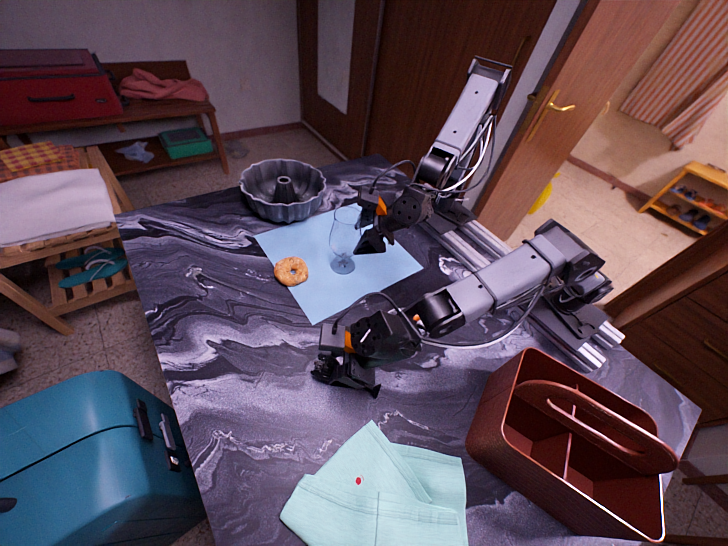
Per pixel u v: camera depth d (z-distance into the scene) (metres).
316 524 0.449
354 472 0.508
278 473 0.496
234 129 2.531
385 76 1.823
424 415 0.589
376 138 2.120
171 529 0.773
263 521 0.455
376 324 0.420
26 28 1.566
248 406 0.556
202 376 0.579
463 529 0.476
